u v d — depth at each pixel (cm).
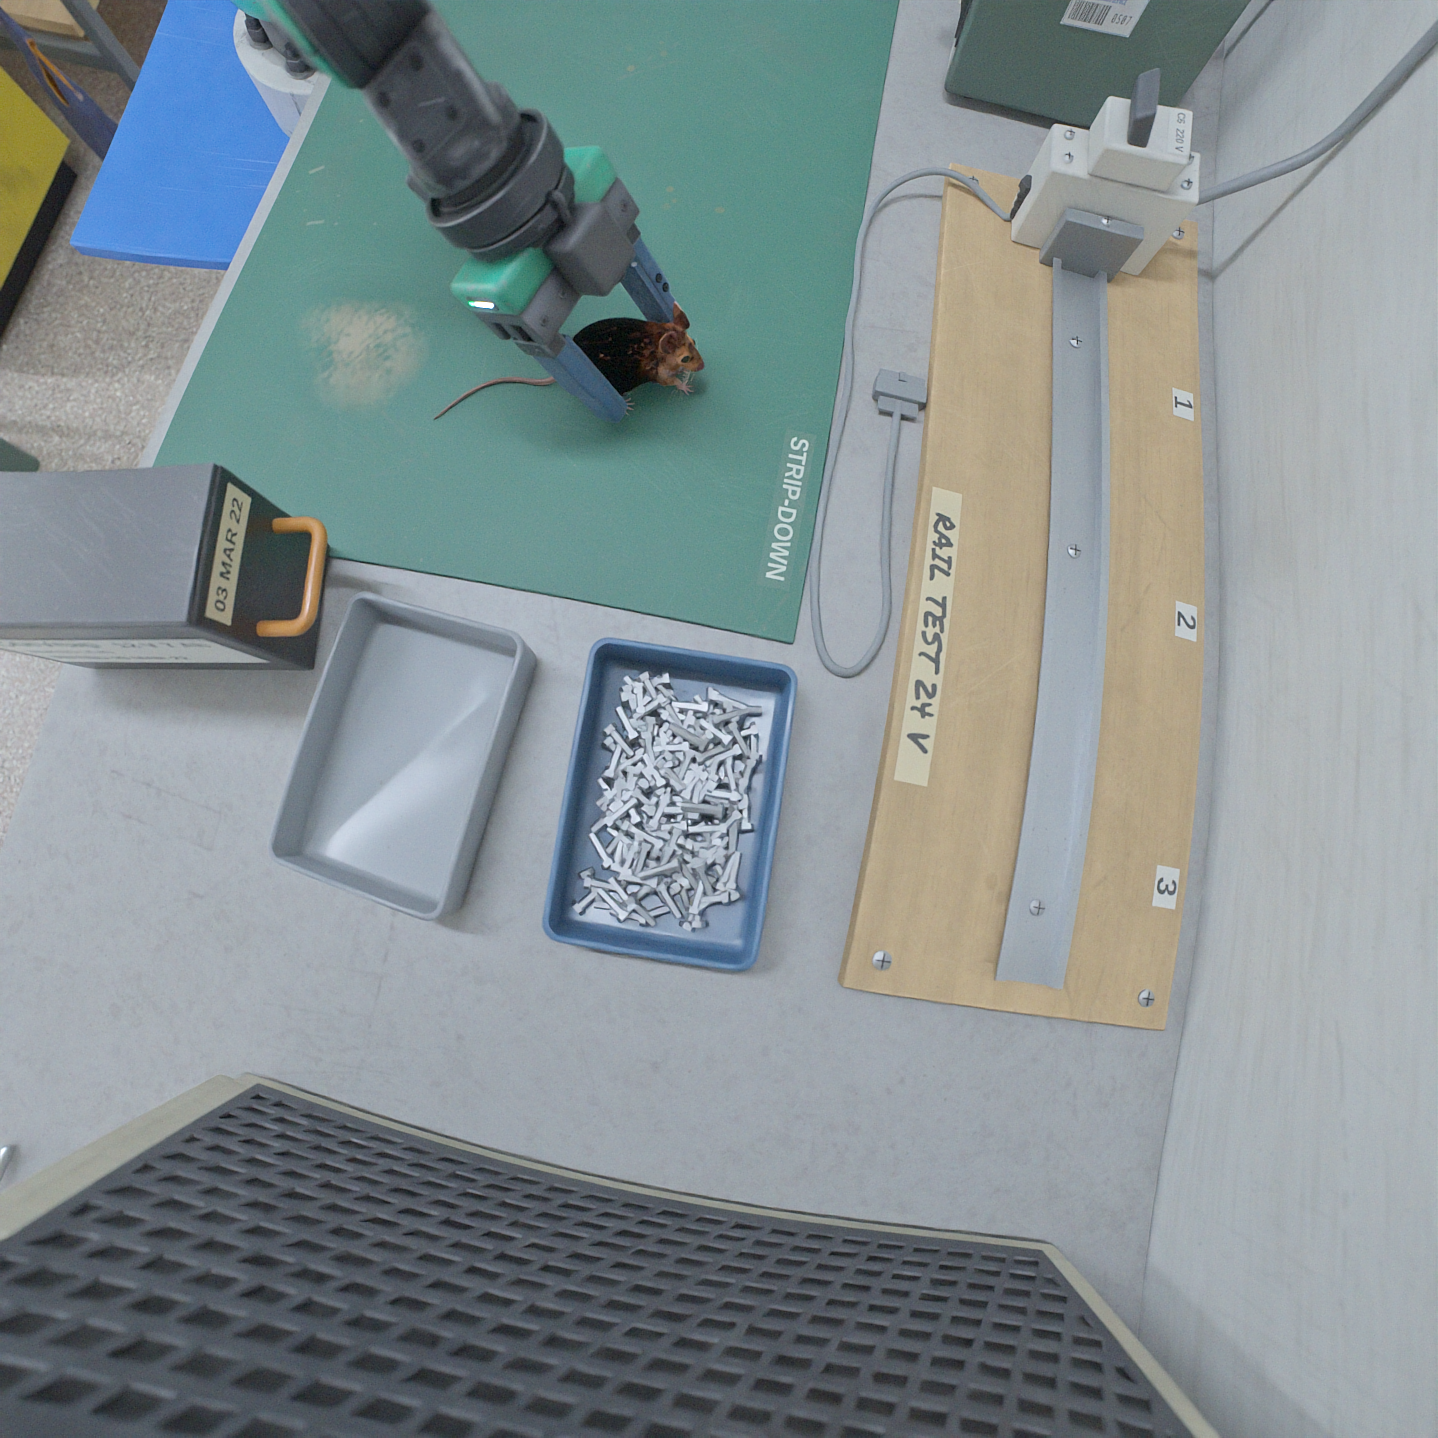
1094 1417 17.5
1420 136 25.4
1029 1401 17.5
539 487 32.7
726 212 35.9
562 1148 28.0
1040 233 33.7
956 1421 16.2
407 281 35.0
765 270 35.1
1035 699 30.3
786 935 29.7
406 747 30.6
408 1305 16.8
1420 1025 19.2
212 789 30.5
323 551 26.9
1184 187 29.7
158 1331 14.2
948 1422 16.2
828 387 33.8
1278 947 24.8
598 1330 17.5
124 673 31.5
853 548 32.6
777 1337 18.5
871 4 39.4
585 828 30.1
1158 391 33.3
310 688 31.4
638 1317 18.2
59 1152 27.5
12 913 29.4
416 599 32.1
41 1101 27.9
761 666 28.6
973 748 29.9
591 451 33.1
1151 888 28.8
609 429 33.3
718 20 39.0
